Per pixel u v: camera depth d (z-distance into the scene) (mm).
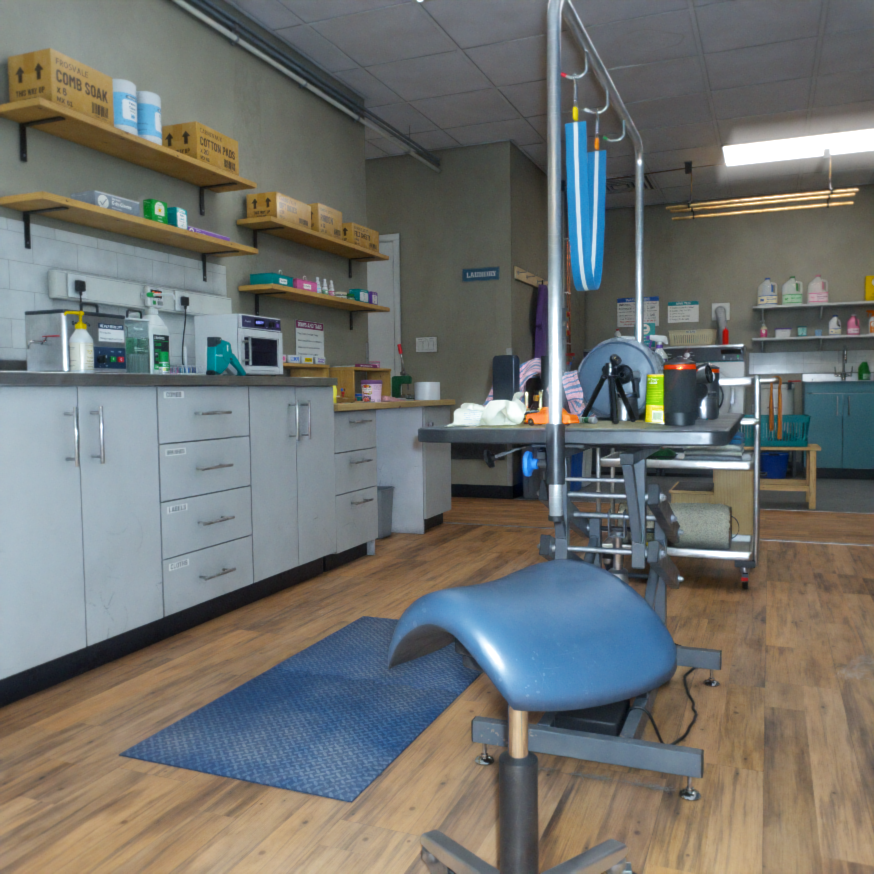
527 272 6465
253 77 4071
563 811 1606
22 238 2815
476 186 6180
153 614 2615
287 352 4381
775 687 2253
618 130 5882
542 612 1017
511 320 6141
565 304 7756
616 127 5813
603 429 1494
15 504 2131
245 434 3065
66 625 2290
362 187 5167
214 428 2894
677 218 6992
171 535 2690
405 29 4195
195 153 3357
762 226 7878
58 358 2618
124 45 3259
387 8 3952
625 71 4788
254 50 4013
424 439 1623
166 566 2669
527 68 4725
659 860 1436
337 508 3746
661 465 3391
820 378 7738
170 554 2686
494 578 3598
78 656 2419
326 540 3635
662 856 1448
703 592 3307
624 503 3629
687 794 1649
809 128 5891
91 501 2371
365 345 5225
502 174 6099
